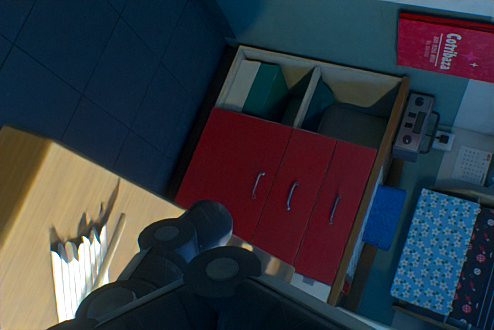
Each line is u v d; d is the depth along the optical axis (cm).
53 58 133.4
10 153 21.0
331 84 219.6
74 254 24.0
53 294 23.7
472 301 191.7
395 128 193.0
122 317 9.0
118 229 26.1
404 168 224.8
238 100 217.2
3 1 114.5
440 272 194.5
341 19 172.3
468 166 216.7
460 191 203.2
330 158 189.6
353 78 205.5
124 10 154.5
